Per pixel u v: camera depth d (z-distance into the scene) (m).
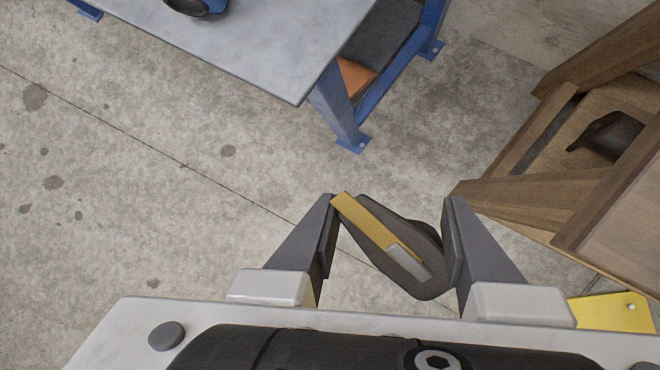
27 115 1.337
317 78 0.295
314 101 0.605
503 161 0.962
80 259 1.304
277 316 0.068
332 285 1.194
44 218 1.323
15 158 1.341
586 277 1.102
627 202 0.265
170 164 1.267
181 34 0.308
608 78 0.848
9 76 1.348
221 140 1.246
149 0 0.312
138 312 0.071
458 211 0.113
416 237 0.118
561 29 0.903
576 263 1.106
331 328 0.065
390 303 1.171
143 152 1.280
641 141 0.294
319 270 0.107
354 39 0.992
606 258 0.267
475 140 1.145
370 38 0.987
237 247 1.235
